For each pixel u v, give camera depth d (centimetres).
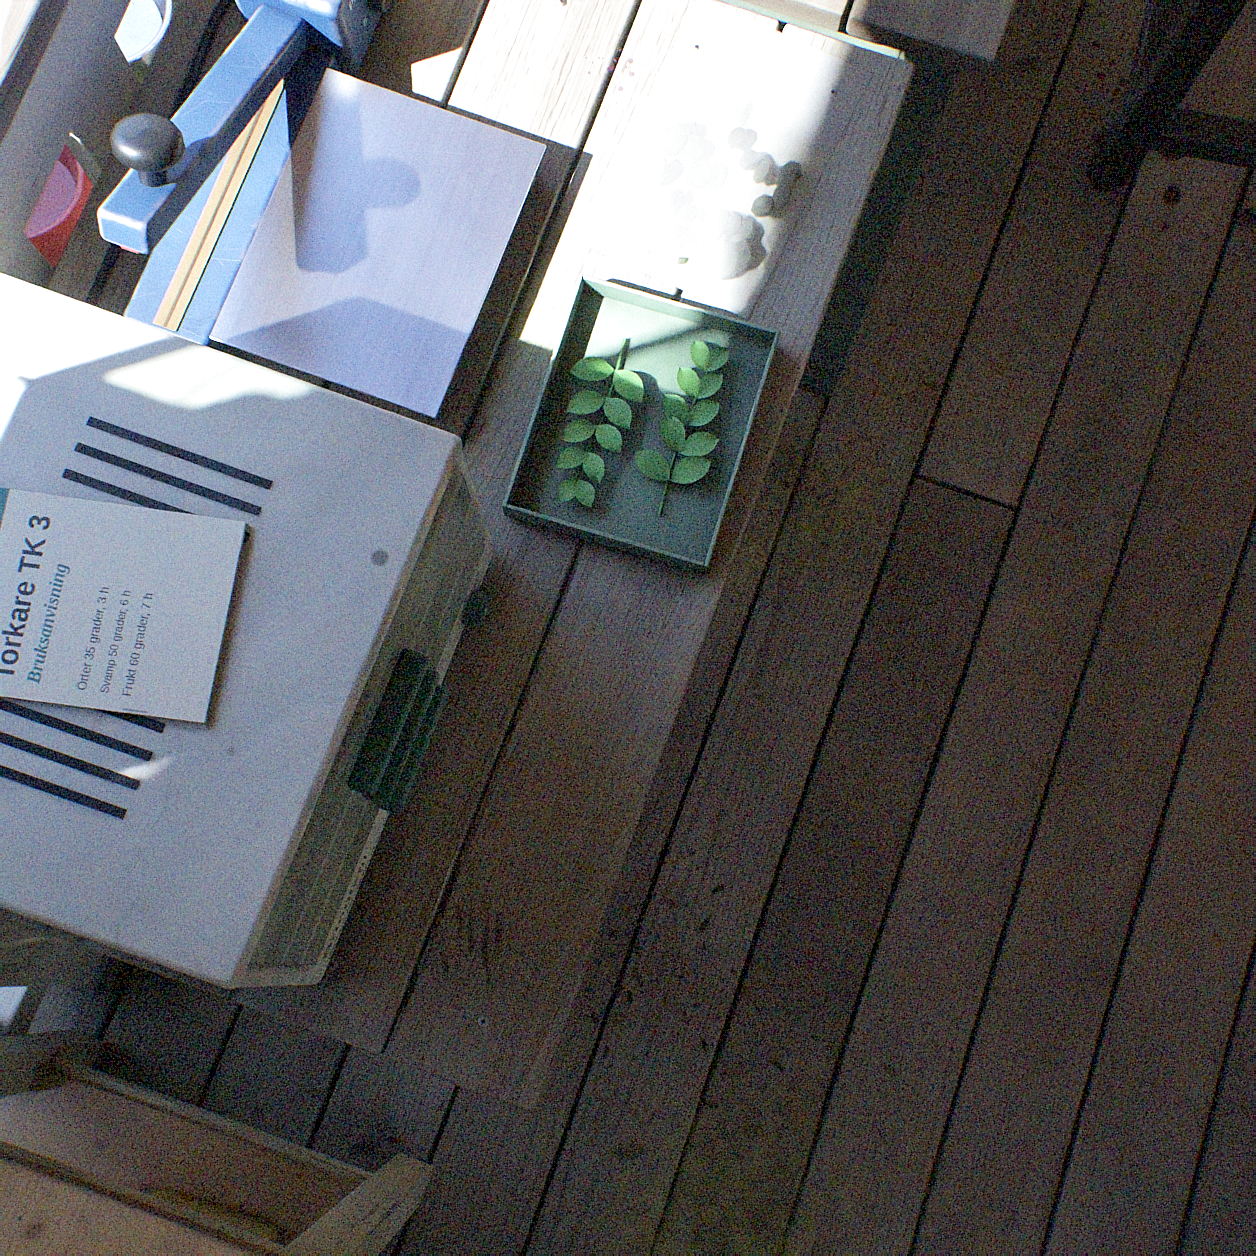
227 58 107.4
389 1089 174.1
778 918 178.0
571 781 106.3
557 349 110.3
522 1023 103.0
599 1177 172.2
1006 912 178.3
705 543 109.4
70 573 84.8
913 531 187.7
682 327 112.8
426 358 109.1
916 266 194.8
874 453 189.7
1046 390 191.4
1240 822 180.4
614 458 110.7
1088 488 188.8
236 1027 175.6
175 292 109.8
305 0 109.4
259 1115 173.6
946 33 118.1
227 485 86.3
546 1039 102.8
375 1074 174.5
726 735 182.4
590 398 110.7
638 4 120.2
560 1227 171.2
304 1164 155.8
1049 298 193.9
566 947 104.0
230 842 82.2
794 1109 173.7
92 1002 176.2
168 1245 103.1
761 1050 175.0
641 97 117.1
